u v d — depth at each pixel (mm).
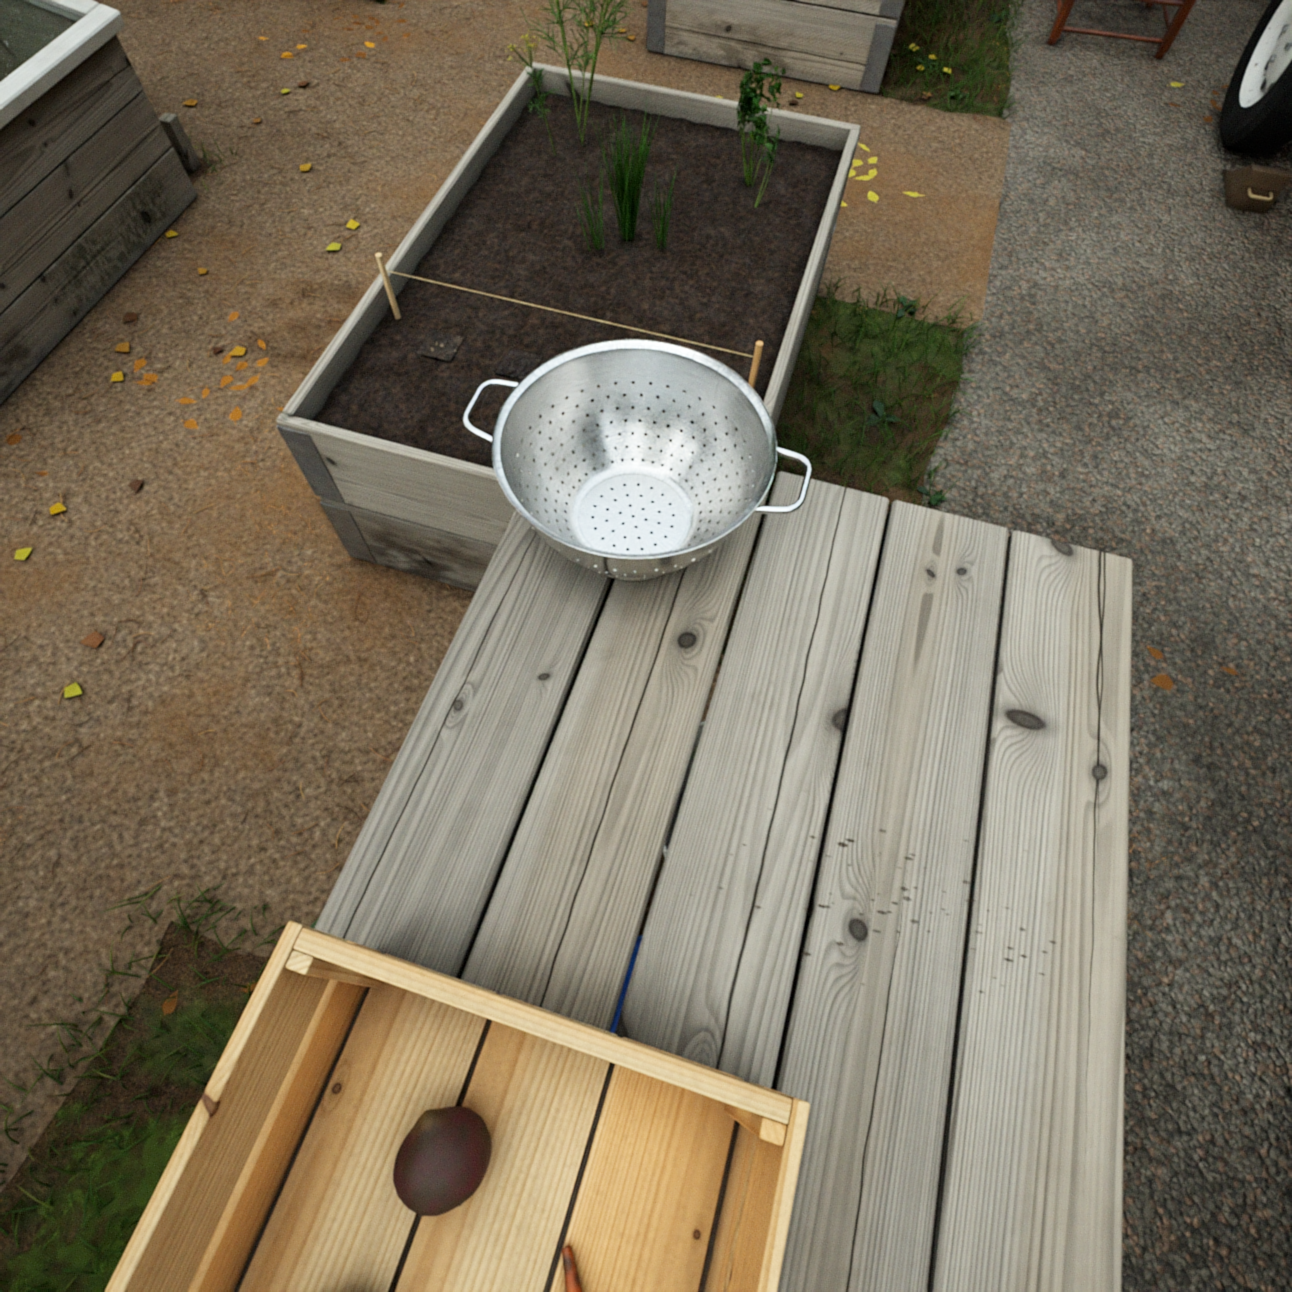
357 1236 482
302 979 443
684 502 738
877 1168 512
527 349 1437
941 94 2507
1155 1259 1118
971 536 751
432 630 1570
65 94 1767
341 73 2508
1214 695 1537
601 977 563
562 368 683
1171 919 1337
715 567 729
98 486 1721
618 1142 508
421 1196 448
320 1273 473
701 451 730
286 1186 493
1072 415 1878
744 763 640
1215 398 1914
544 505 702
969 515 1732
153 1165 1148
